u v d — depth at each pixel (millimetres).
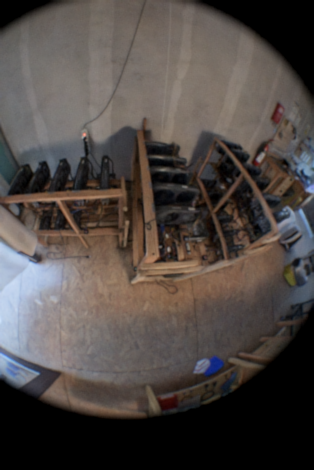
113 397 322
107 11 277
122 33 471
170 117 1103
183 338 740
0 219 524
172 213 533
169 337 761
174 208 508
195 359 574
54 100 894
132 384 447
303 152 976
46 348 604
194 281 1070
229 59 501
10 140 1114
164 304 955
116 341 746
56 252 1194
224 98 849
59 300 924
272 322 561
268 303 753
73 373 481
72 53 574
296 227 922
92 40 504
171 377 474
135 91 909
